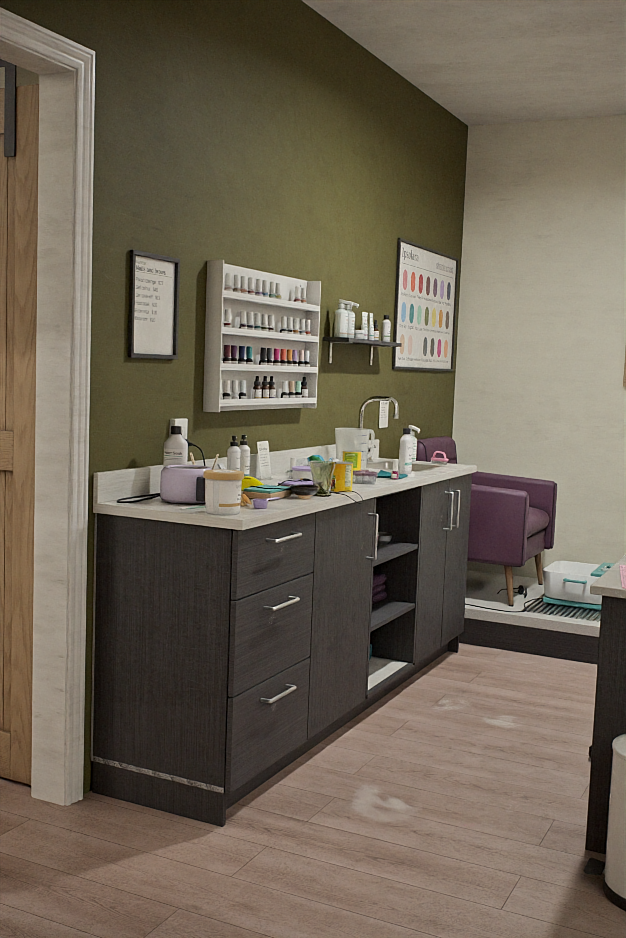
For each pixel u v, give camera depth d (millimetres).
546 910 2556
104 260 3026
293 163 4037
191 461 3517
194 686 2956
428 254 5471
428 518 4296
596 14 4026
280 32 3864
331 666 3507
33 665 3061
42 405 2975
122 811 3027
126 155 3081
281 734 3200
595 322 5678
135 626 3033
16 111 2995
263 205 3849
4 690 3191
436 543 4415
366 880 2672
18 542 3107
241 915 2479
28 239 3008
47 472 2985
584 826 3044
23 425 3066
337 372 4559
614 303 5626
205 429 3602
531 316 5831
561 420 5799
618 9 3963
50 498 2987
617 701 2823
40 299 2951
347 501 3472
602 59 4590
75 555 2995
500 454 5968
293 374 4159
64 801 3051
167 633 2984
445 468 4588
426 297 5495
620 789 2574
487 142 5871
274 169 3904
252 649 2985
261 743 3082
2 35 2578
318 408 4412
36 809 3018
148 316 3237
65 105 2863
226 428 3731
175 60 3270
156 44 3173
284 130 3951
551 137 5711
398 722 3884
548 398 5822
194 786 2981
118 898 2536
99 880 2620
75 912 2464
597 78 4883
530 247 5806
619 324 5622
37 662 3053
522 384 5882
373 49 4571
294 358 4088
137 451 3248
